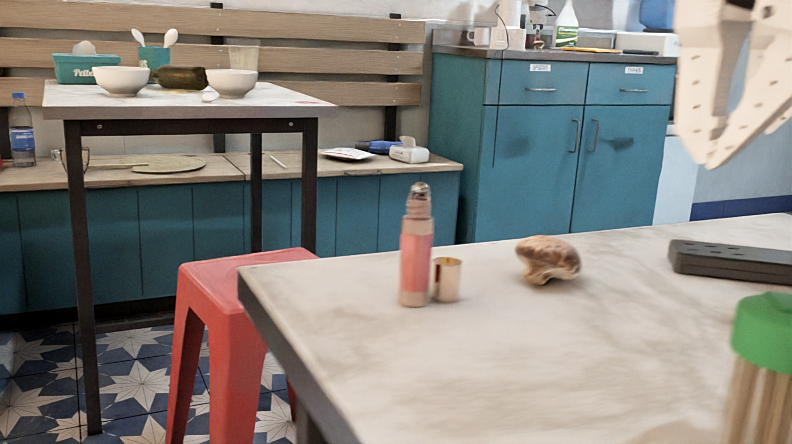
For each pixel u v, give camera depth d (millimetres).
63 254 2046
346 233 2426
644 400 351
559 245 487
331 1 2589
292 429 1630
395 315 440
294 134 2658
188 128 1488
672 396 357
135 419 1639
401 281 453
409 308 452
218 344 1191
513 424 324
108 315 2178
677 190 3170
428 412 330
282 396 1772
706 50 283
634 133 2828
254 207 2113
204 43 2433
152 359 1929
